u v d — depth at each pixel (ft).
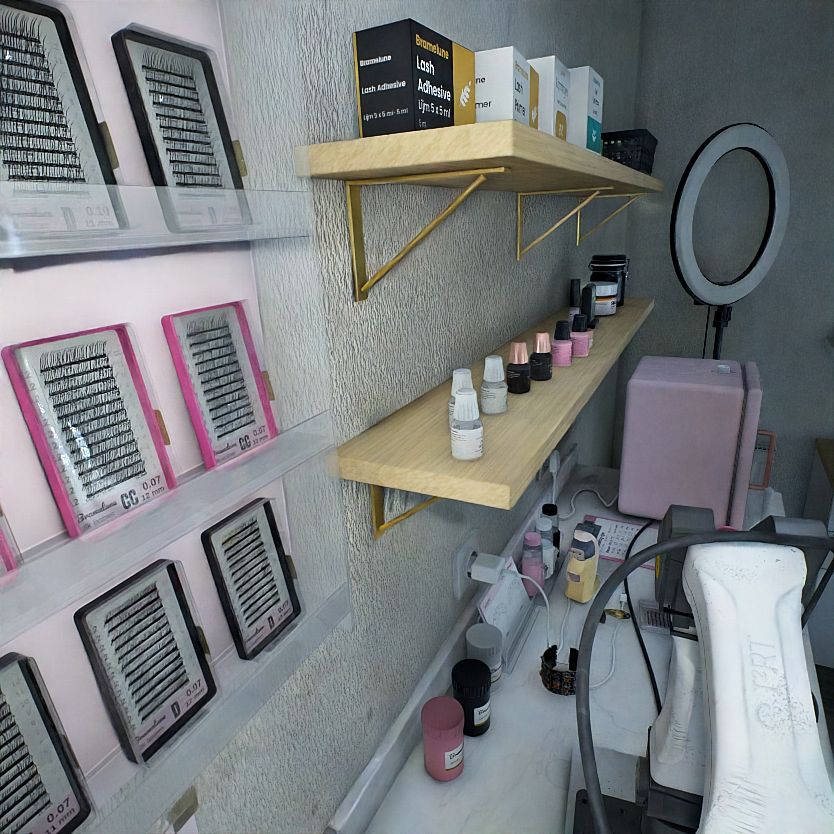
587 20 4.032
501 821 2.148
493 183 2.158
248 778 1.568
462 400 1.583
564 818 2.147
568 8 3.574
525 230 3.265
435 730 2.222
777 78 5.761
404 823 2.157
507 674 2.837
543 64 2.114
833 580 5.709
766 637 1.048
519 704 2.659
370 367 1.912
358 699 2.080
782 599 1.097
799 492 6.817
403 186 1.982
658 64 6.177
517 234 3.126
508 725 2.552
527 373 2.195
